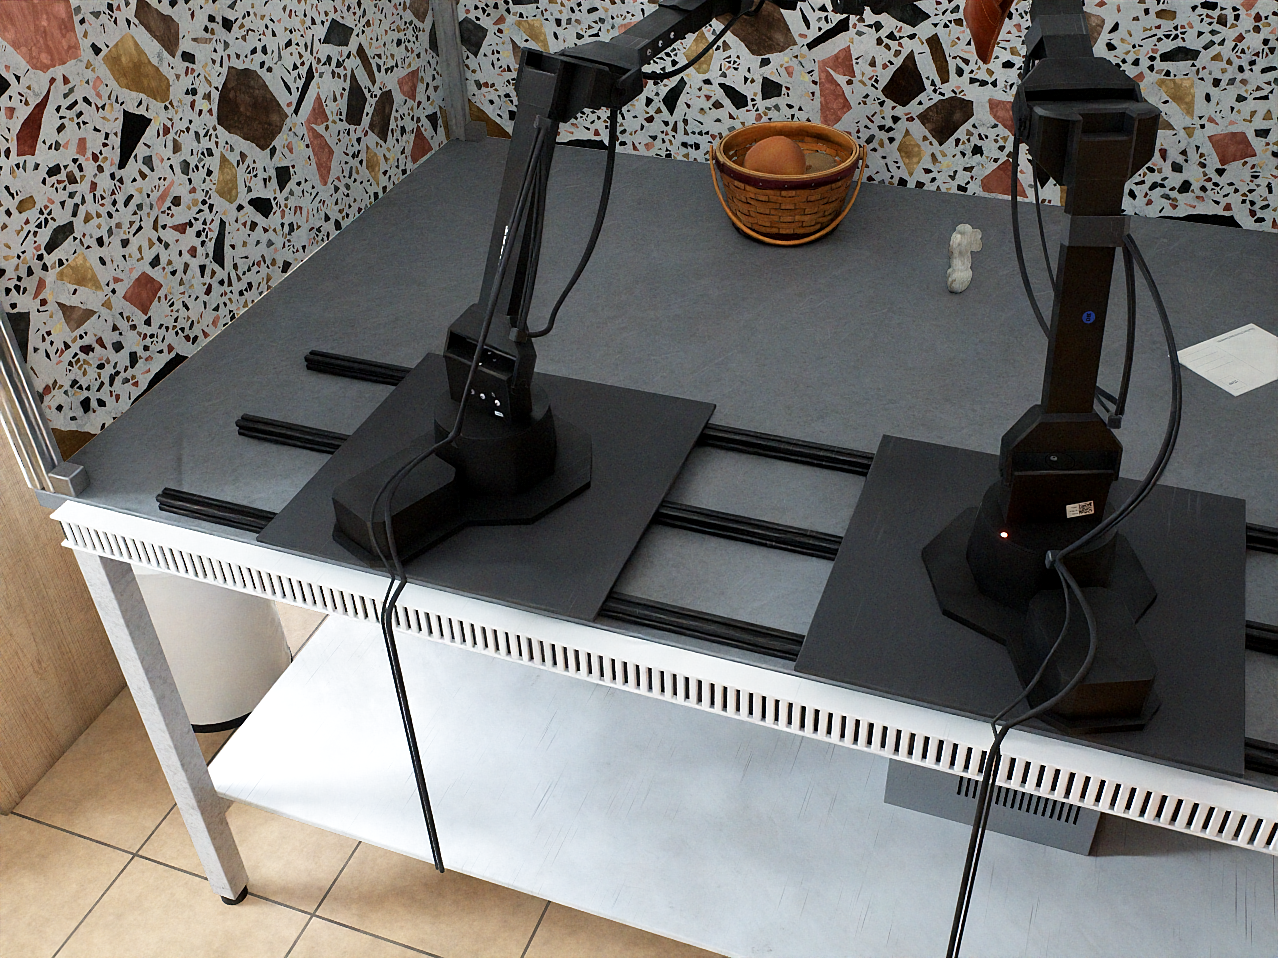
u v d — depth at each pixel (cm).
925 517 130.6
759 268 179.1
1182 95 175.9
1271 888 163.4
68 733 218.7
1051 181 189.6
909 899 164.1
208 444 149.9
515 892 193.9
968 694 111.4
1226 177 180.3
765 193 177.8
